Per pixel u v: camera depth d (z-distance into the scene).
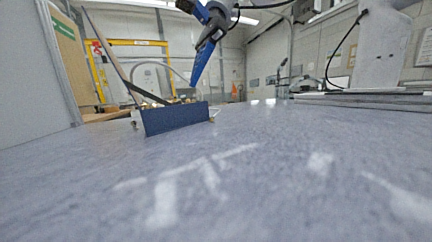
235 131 0.185
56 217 0.056
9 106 0.191
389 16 0.212
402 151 0.088
